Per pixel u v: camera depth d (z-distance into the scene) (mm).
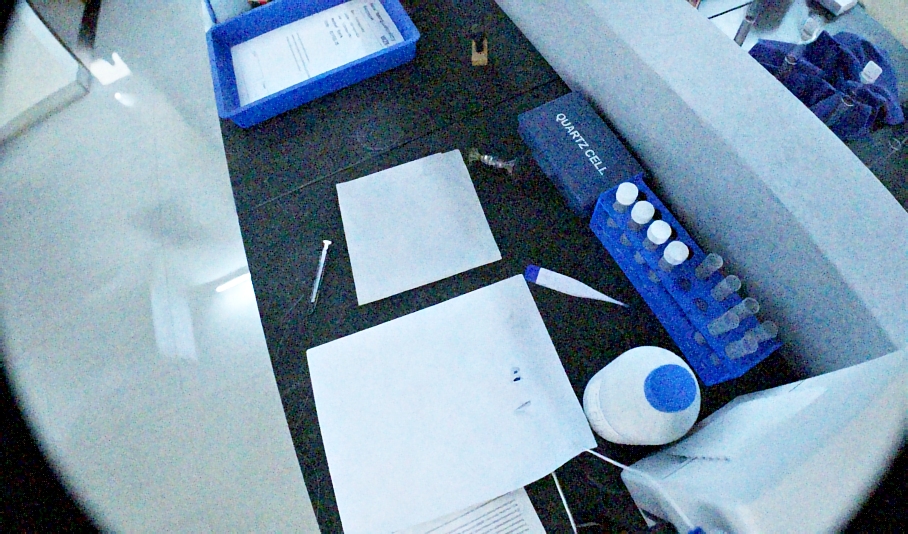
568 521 403
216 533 1104
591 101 631
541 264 539
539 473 418
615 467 424
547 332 497
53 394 1322
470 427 454
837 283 350
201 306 1459
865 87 591
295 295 544
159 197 1710
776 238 403
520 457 435
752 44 700
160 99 2007
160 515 1127
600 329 495
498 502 416
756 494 188
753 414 311
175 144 1847
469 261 538
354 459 445
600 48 551
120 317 1458
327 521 417
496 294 524
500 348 490
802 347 421
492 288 528
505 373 473
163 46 2222
